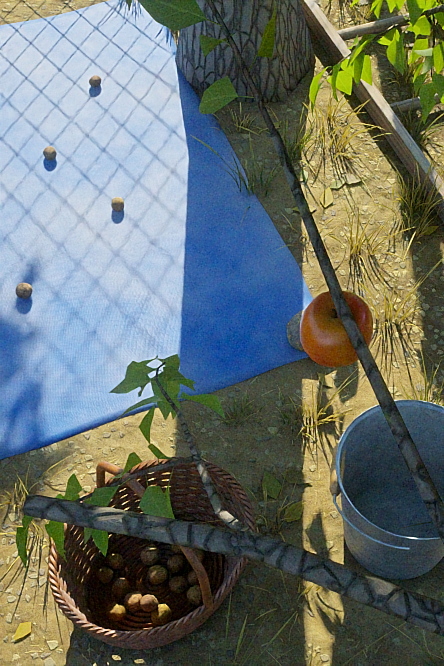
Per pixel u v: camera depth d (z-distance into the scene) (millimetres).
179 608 1920
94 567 1964
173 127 2658
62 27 2886
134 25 2892
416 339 2281
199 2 2538
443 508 926
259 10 2529
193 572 1929
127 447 2122
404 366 2240
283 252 2420
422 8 1855
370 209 2501
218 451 2118
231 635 1897
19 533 1491
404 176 2565
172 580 1921
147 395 2192
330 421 2160
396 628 1822
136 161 2588
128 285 2362
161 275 2379
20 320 2304
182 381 1506
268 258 2409
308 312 962
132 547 1987
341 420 2162
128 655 1874
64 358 2246
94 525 943
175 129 2653
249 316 2313
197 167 2576
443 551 1856
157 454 1268
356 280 2375
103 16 2915
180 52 2726
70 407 2174
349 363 968
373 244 2438
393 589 911
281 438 2136
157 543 1976
